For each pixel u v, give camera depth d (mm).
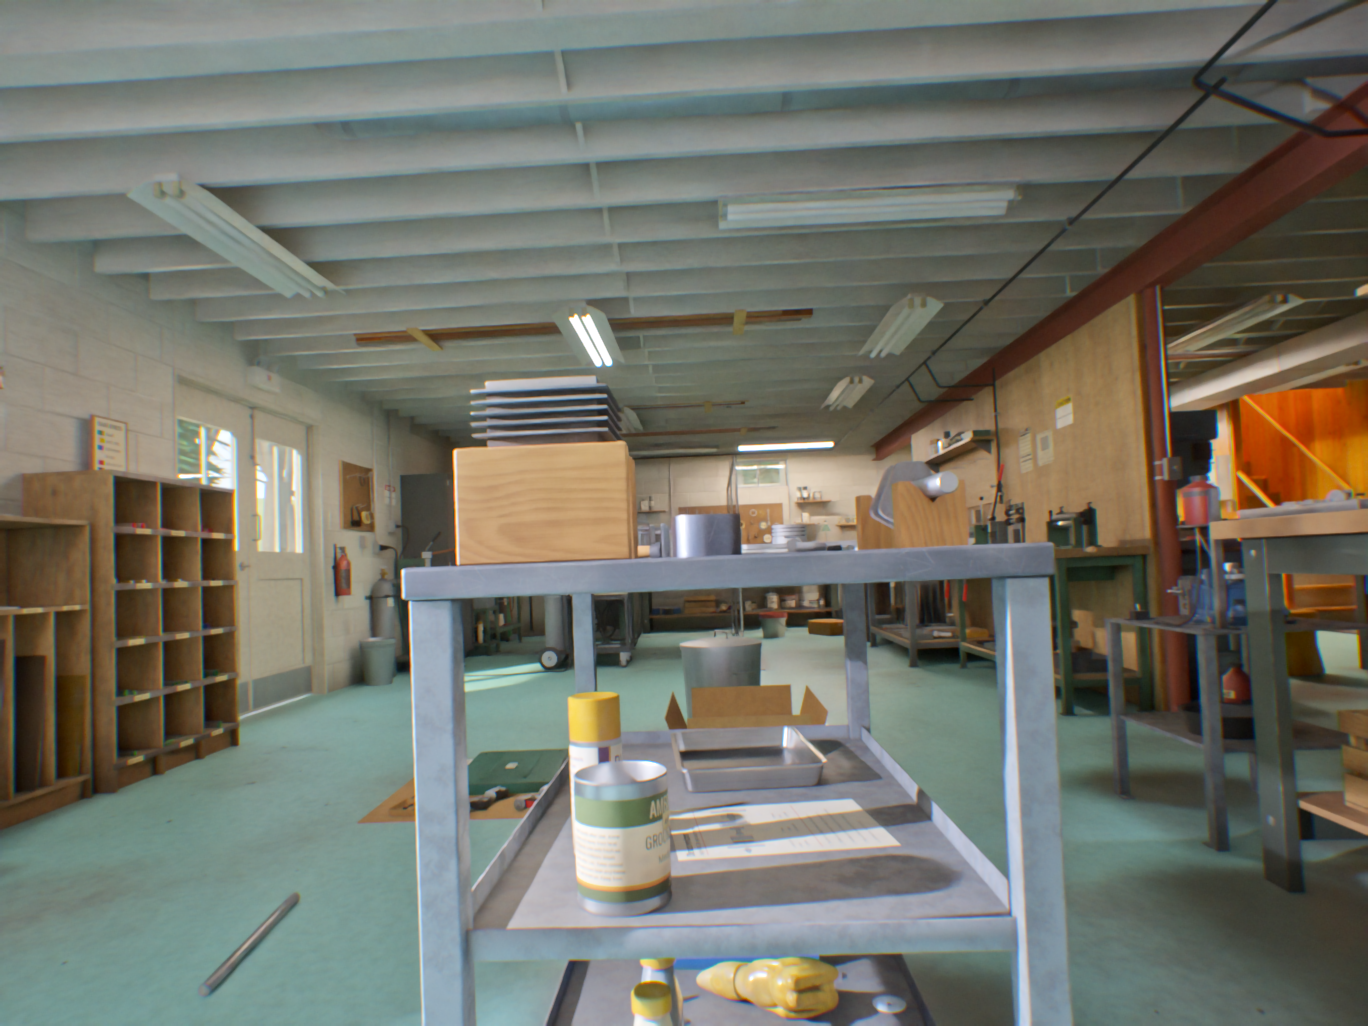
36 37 2405
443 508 8067
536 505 838
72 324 3914
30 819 3158
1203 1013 1534
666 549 1284
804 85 2717
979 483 6989
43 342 3736
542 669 7428
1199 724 2518
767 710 3654
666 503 11724
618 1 2331
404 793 3323
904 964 1375
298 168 3199
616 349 5723
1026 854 764
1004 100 3086
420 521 8072
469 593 792
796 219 3649
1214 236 3772
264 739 4590
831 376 7136
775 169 3526
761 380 7168
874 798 1280
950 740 3901
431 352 6055
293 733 4741
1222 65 2797
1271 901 1999
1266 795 2110
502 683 6584
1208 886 2101
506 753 3809
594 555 835
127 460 4174
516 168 3577
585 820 900
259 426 5719
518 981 1762
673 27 2398
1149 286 4271
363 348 5662
